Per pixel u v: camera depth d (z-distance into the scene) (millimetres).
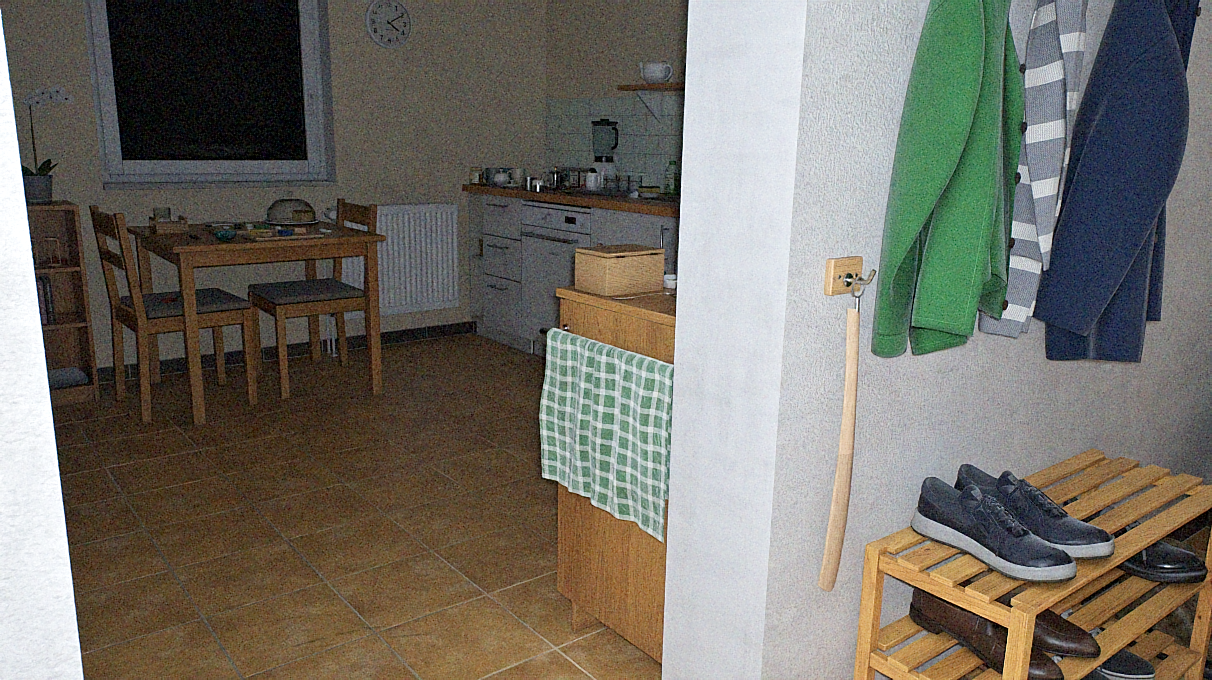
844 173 1438
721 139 1475
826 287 1455
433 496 3005
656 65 4434
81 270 3825
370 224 4143
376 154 4864
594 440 1895
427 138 5031
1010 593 1717
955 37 1361
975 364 1811
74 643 857
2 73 739
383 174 4911
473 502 2963
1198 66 2196
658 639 1939
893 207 1453
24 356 787
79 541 2638
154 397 4038
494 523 2808
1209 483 2855
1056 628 1658
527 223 4706
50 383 3871
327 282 4335
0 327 772
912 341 1559
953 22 1363
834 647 1687
